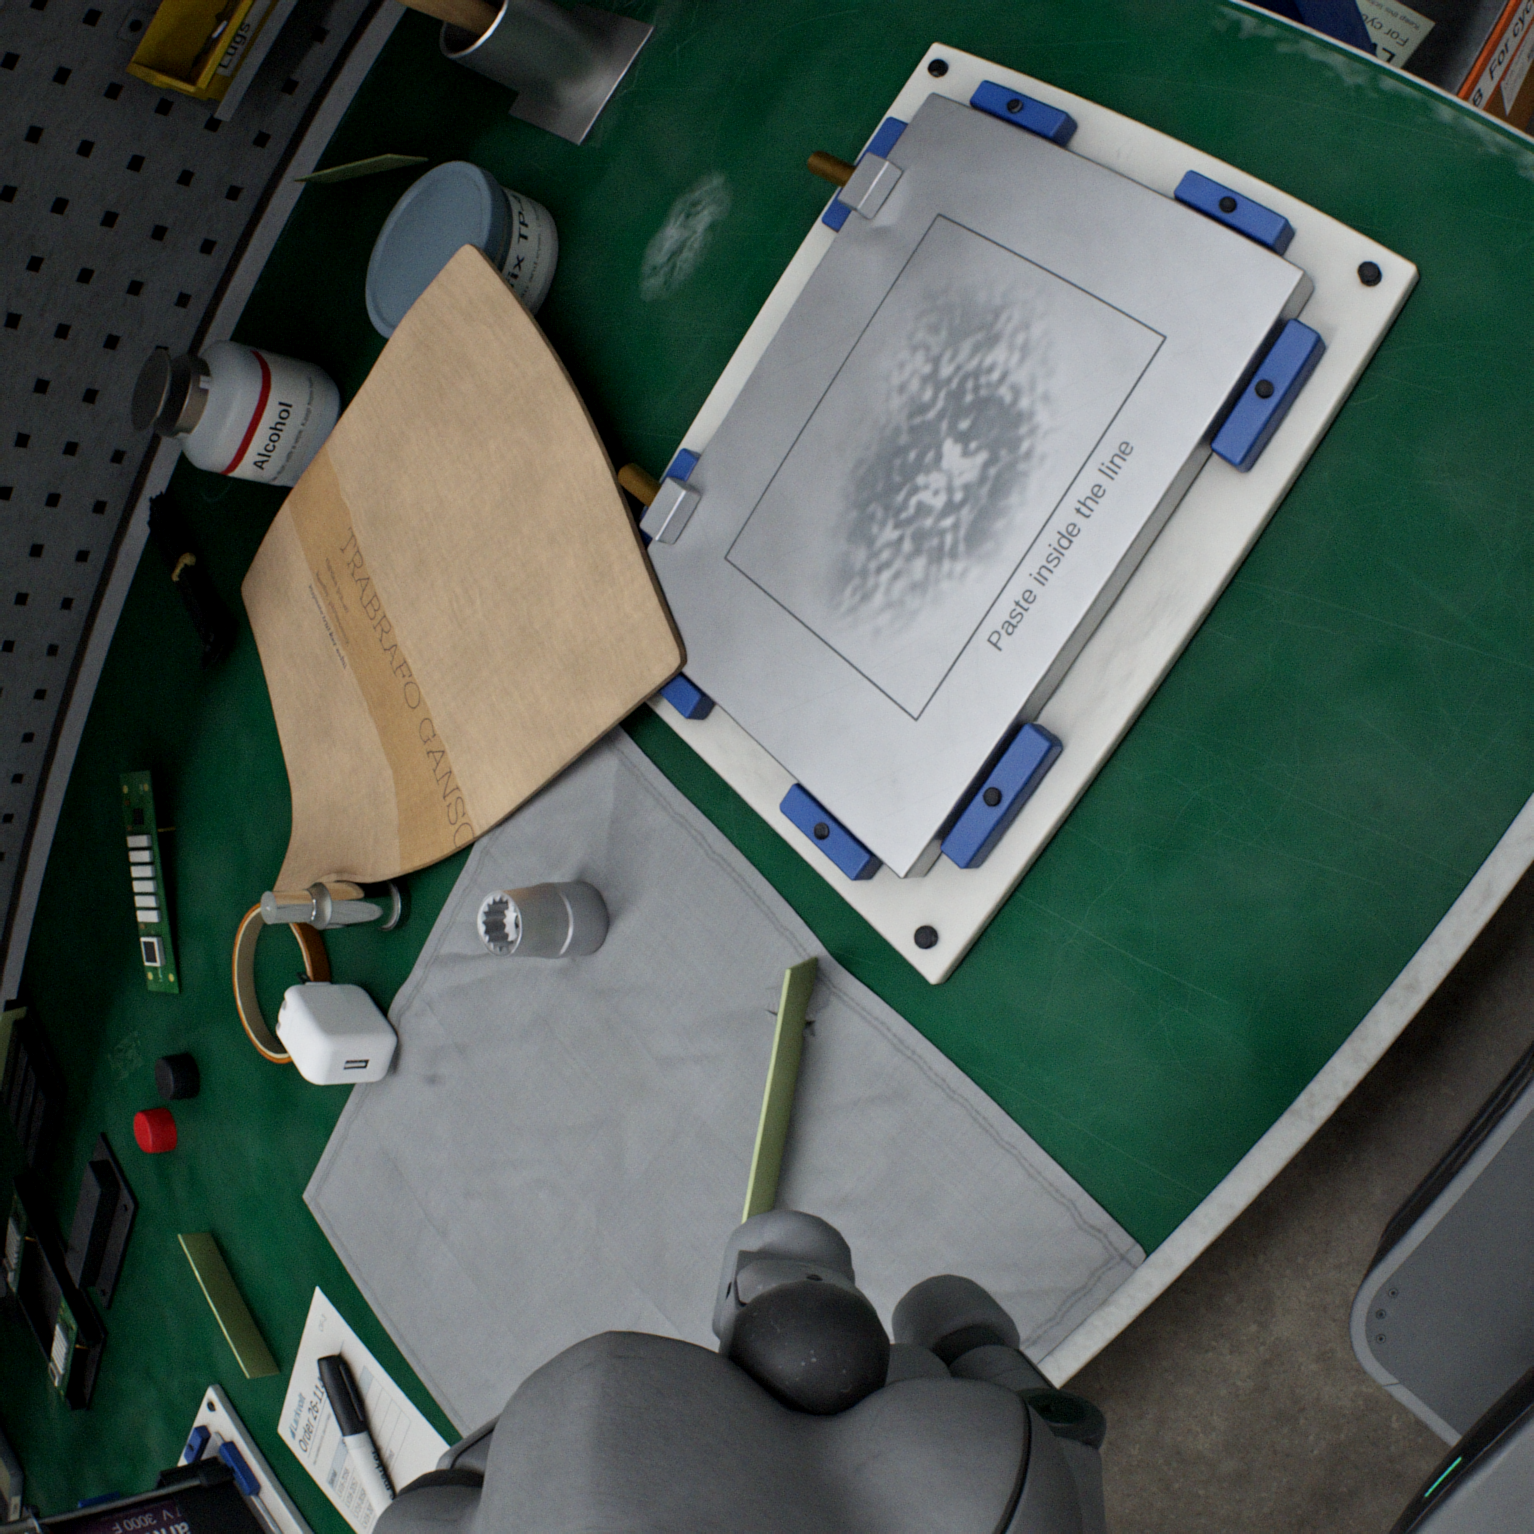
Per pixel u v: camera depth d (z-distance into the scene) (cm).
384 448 54.4
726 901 46.5
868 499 40.8
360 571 56.5
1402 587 32.7
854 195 40.2
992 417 38.2
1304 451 33.8
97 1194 76.3
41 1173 89.5
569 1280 51.0
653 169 50.1
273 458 60.9
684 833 47.7
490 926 47.7
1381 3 55.4
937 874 40.6
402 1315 58.1
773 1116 42.6
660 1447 12.7
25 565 71.9
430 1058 56.0
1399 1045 104.0
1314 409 33.5
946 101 39.2
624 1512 11.8
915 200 40.0
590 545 47.6
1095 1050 38.0
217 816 68.7
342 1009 56.5
